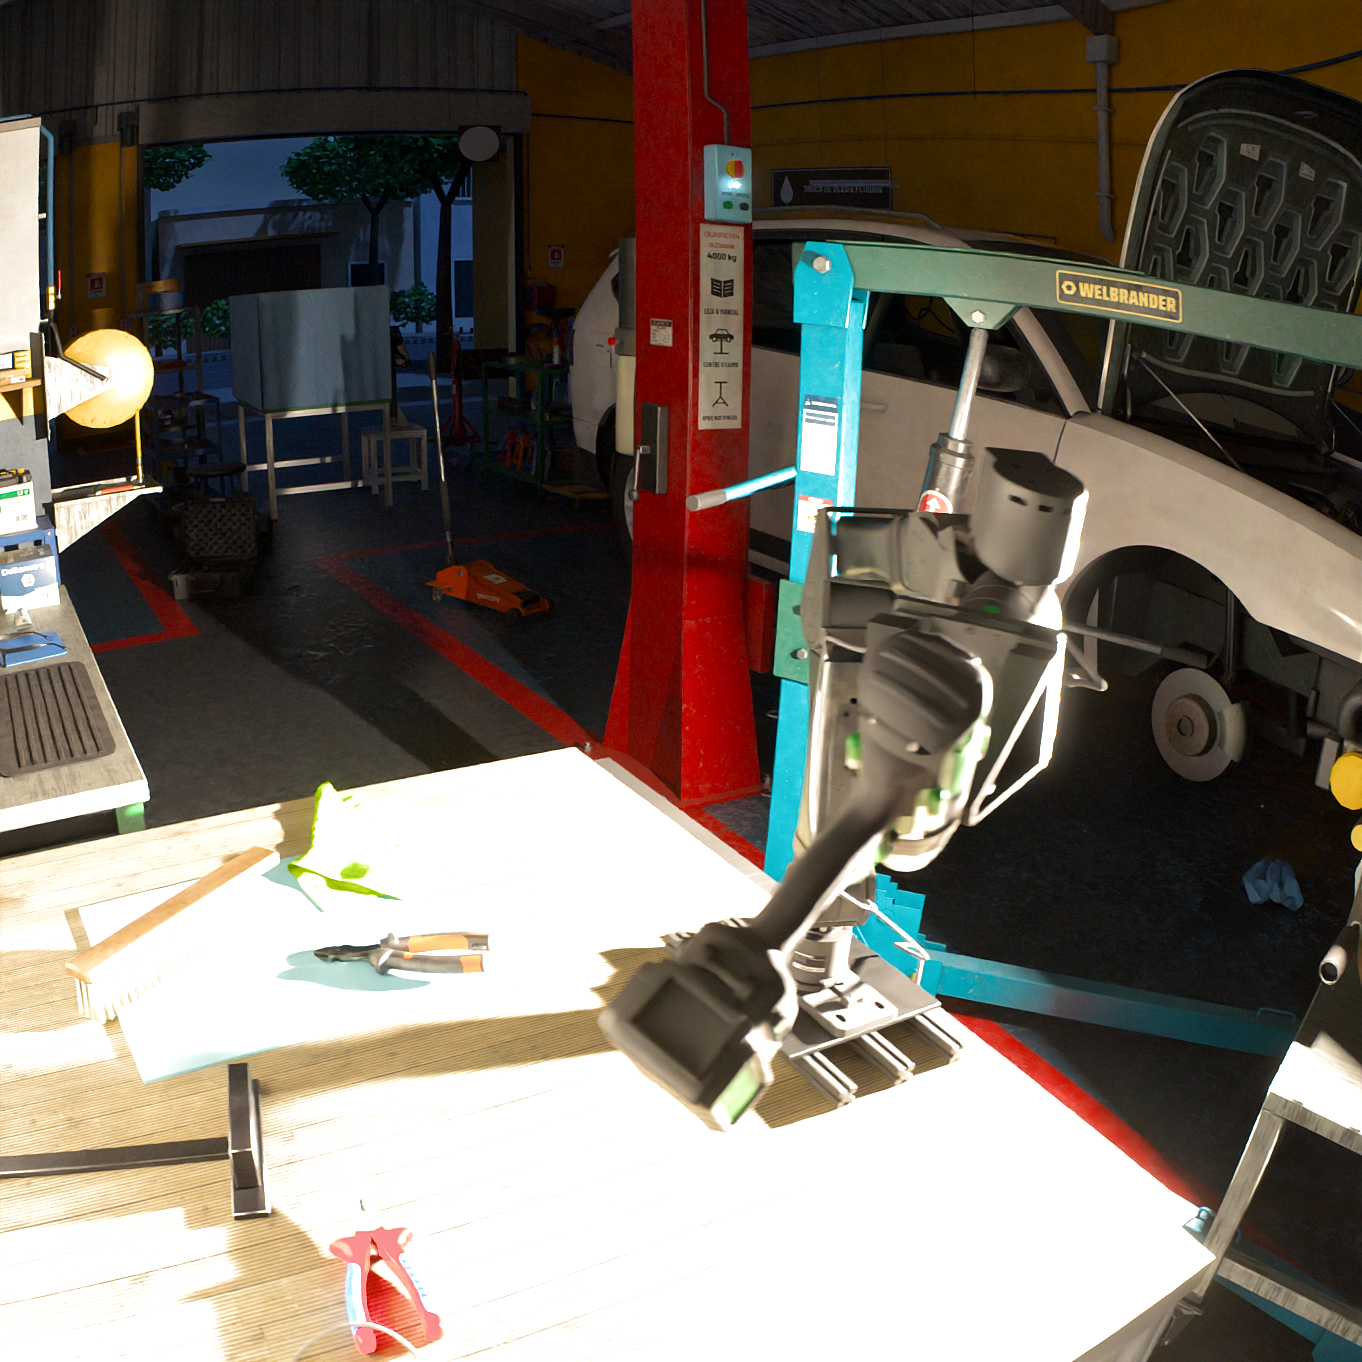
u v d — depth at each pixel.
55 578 2.681
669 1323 0.840
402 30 11.512
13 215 3.213
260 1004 1.209
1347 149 2.687
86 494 3.831
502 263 17.634
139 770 1.792
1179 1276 0.827
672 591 3.574
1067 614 3.130
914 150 9.412
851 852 0.531
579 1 10.630
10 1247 0.893
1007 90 8.019
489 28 11.927
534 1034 1.168
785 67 10.530
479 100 11.980
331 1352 0.817
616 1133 1.036
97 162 10.815
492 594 5.570
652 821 1.582
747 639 3.667
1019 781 0.610
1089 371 2.955
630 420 3.592
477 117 11.280
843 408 2.081
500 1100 1.079
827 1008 1.134
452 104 11.884
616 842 1.530
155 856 1.509
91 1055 1.133
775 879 2.591
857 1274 0.873
